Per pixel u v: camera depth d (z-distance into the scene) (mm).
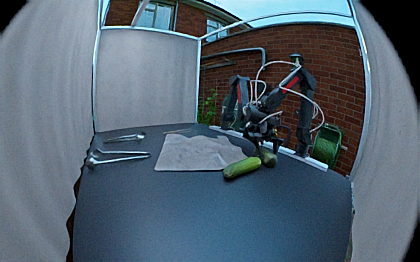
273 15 454
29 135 108
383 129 123
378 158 149
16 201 62
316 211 265
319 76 1000
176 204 304
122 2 1881
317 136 1035
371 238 77
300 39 970
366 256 63
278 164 537
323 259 143
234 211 288
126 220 245
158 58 1006
